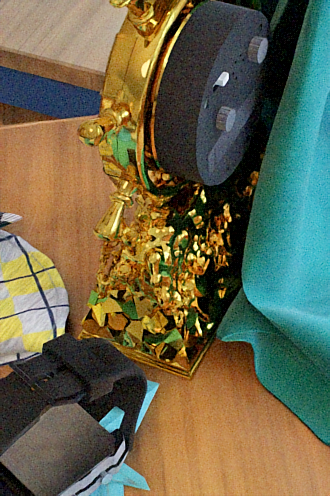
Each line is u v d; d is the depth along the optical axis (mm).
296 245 472
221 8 428
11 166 557
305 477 443
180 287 467
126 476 445
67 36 736
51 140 566
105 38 732
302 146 453
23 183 549
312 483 441
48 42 734
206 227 477
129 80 410
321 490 439
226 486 443
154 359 478
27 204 541
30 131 571
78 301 503
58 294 493
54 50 728
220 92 425
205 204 475
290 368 473
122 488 444
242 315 477
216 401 467
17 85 754
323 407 460
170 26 411
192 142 420
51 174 552
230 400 467
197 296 472
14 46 734
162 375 477
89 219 532
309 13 441
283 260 469
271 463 448
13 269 507
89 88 725
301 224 471
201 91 412
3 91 764
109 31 736
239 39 426
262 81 460
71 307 502
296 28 545
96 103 734
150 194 440
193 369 475
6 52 735
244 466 448
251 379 472
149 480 447
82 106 742
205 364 479
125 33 412
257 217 465
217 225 487
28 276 502
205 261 474
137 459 453
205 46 414
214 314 480
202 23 420
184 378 474
